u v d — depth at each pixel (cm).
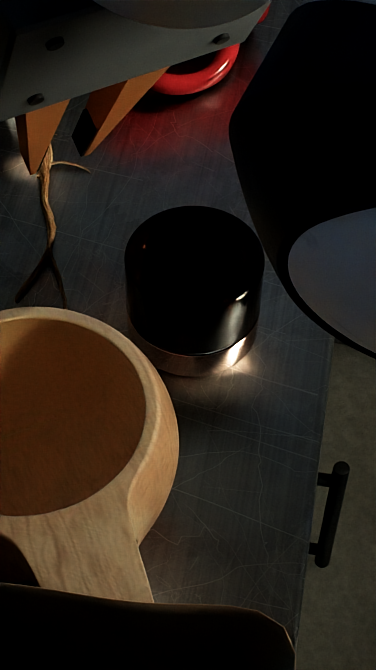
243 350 53.6
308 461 51.1
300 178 22.3
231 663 20.0
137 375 44.5
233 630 18.9
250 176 24.1
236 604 47.1
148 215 59.5
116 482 41.7
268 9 64.5
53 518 40.8
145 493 42.4
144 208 59.7
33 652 20.5
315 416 52.4
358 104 20.9
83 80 42.8
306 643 129.8
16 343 47.8
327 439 145.3
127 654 20.0
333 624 131.1
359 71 21.0
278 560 48.3
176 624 18.8
